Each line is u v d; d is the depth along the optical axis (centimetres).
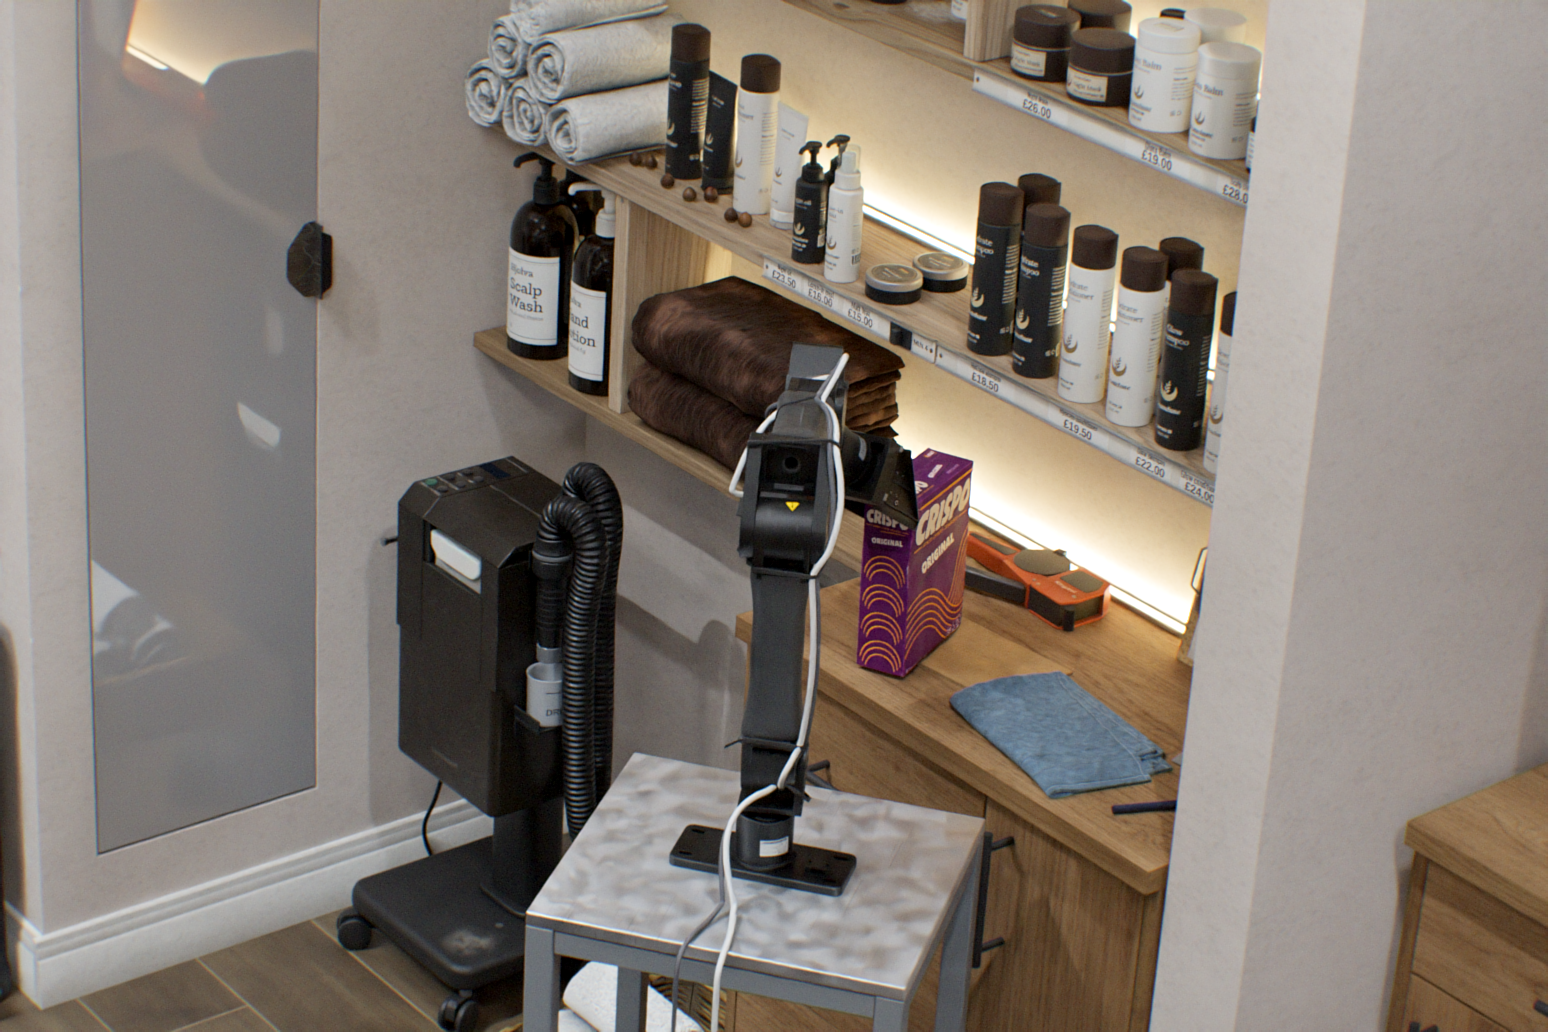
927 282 429.7
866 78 448.5
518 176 491.3
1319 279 337.3
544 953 365.5
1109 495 430.0
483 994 499.4
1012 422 441.2
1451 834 371.6
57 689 473.1
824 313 466.0
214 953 504.7
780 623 362.3
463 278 491.7
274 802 504.4
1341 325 339.4
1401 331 345.8
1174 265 392.6
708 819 383.1
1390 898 380.7
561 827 497.6
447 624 480.3
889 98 445.8
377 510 497.0
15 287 447.7
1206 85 373.6
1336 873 372.4
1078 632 422.8
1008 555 433.5
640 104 465.0
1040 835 389.3
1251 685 357.3
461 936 493.6
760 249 439.9
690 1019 456.8
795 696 366.2
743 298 463.6
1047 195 408.7
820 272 434.0
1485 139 343.4
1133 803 384.3
